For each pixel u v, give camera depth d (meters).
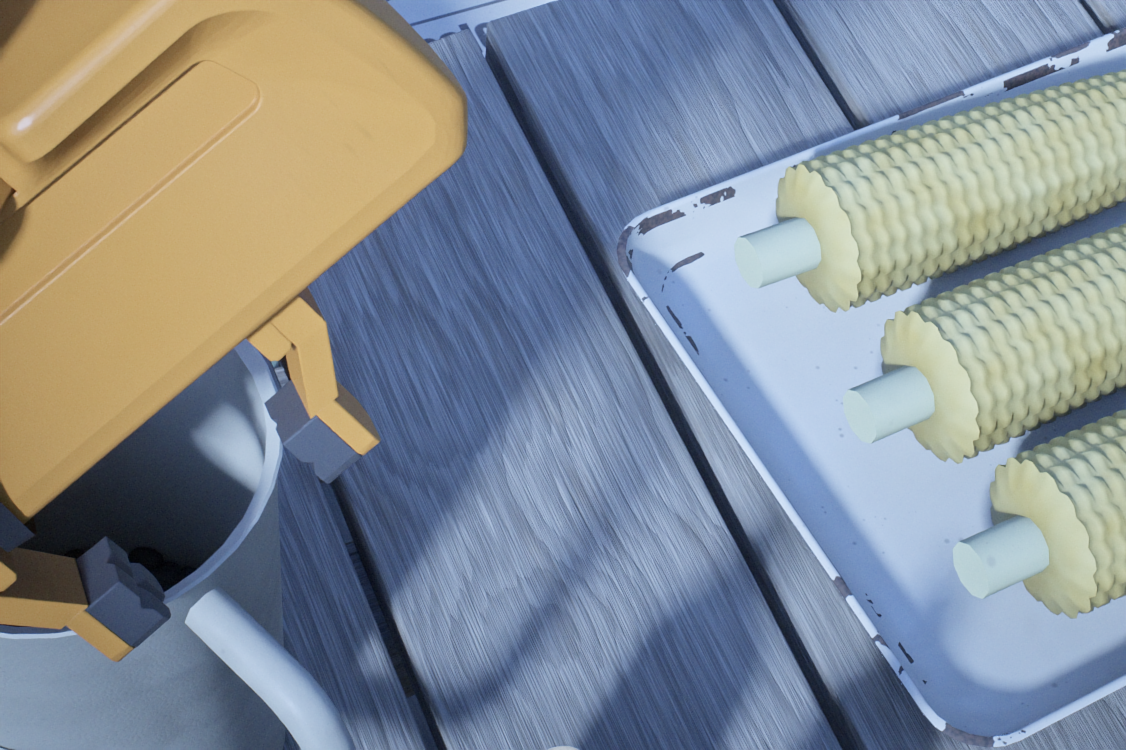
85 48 0.433
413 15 1.214
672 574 0.726
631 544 0.731
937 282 0.806
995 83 0.845
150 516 0.672
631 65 0.862
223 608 0.549
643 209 0.819
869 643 0.717
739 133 0.846
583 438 0.755
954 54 0.882
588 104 0.848
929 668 0.710
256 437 0.598
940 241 0.772
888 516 0.743
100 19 0.438
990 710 0.702
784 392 0.770
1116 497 0.697
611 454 0.752
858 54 0.877
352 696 0.689
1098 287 0.750
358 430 0.506
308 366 0.494
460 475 0.741
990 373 0.725
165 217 0.460
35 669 0.541
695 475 0.750
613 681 0.700
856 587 0.723
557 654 0.704
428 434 0.750
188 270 0.466
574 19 0.874
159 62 0.439
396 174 0.474
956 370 0.722
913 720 0.701
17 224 0.452
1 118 0.433
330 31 0.451
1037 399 0.734
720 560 0.730
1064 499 0.691
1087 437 0.713
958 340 0.725
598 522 0.735
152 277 0.464
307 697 0.541
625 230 0.784
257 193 0.465
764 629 0.716
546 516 0.735
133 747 0.581
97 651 0.540
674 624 0.714
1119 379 0.756
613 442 0.755
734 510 0.750
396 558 0.720
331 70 0.458
